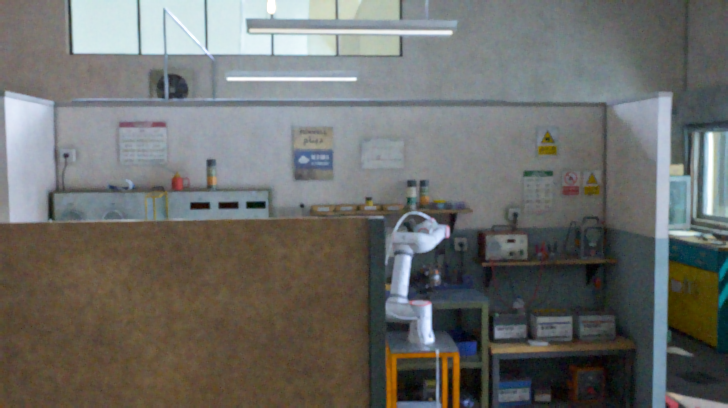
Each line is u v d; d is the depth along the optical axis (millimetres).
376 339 1035
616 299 4528
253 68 6801
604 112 4652
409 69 6948
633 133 4267
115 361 1025
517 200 4633
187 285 1028
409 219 4570
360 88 6913
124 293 1020
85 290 1014
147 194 4237
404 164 4544
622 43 7142
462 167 4583
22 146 3829
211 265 1029
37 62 6604
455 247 4564
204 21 6804
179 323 1030
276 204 4481
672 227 6903
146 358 1029
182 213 4265
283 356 1048
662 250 4012
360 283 1053
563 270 4692
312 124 4471
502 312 4343
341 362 1057
